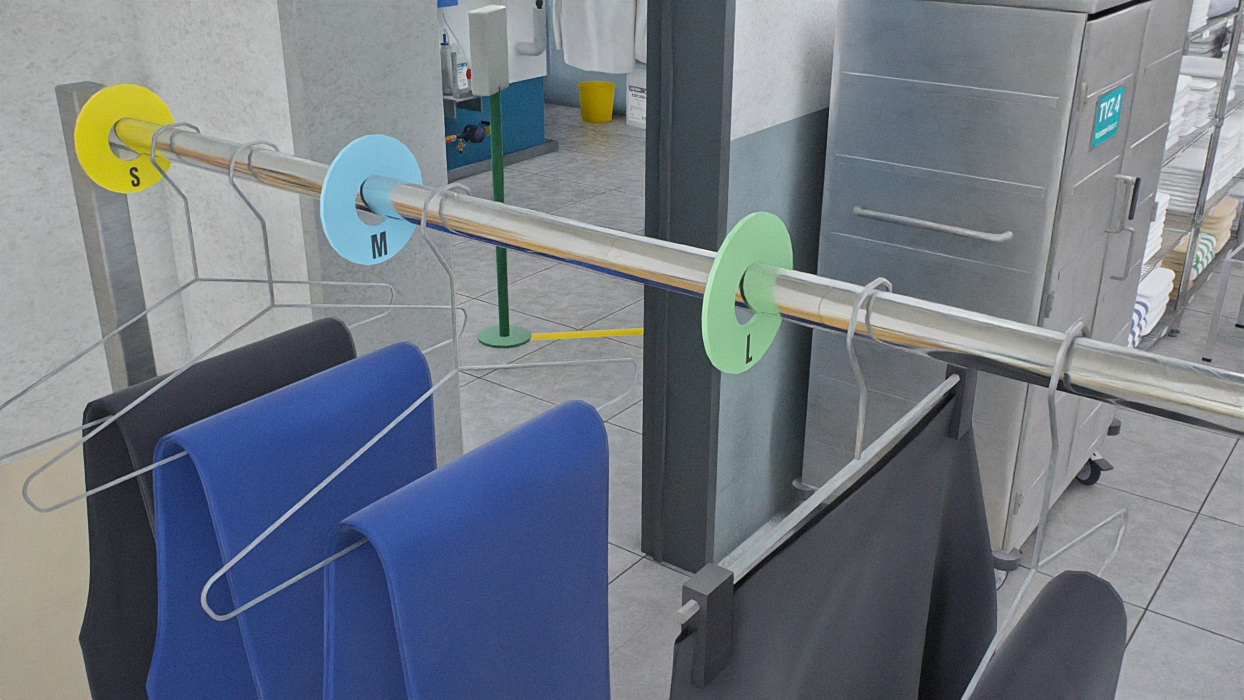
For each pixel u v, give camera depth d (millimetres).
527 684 904
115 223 1008
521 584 864
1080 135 2517
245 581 907
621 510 3464
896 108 2703
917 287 2817
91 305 1509
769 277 604
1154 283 4436
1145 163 3097
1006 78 2528
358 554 787
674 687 506
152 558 1012
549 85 9017
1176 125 3897
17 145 1382
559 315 4922
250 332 1538
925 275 2794
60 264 1462
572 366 4434
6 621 1519
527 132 7431
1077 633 651
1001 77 2533
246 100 1382
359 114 1372
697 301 2852
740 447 3143
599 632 972
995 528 2899
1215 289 5259
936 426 707
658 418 3039
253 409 902
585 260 672
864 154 2789
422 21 1417
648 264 644
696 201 2758
